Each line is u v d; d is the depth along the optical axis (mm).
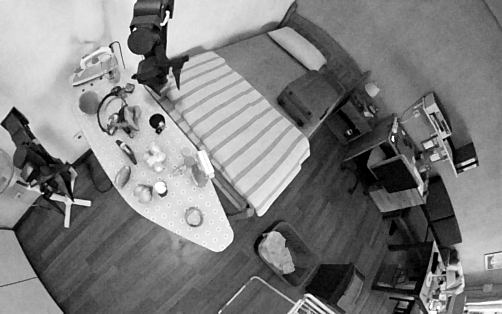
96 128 669
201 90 1298
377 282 1867
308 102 1445
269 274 1541
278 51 1915
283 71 1799
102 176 1351
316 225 1853
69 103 840
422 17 968
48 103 687
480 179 1194
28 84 491
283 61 1872
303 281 1363
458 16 658
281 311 1441
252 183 1191
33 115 627
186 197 717
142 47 333
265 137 1336
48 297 728
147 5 305
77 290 944
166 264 1313
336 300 1158
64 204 1143
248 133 1302
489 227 1167
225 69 1435
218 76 1389
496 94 692
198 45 1466
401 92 1648
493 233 1102
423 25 1014
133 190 656
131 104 757
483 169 1122
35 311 498
